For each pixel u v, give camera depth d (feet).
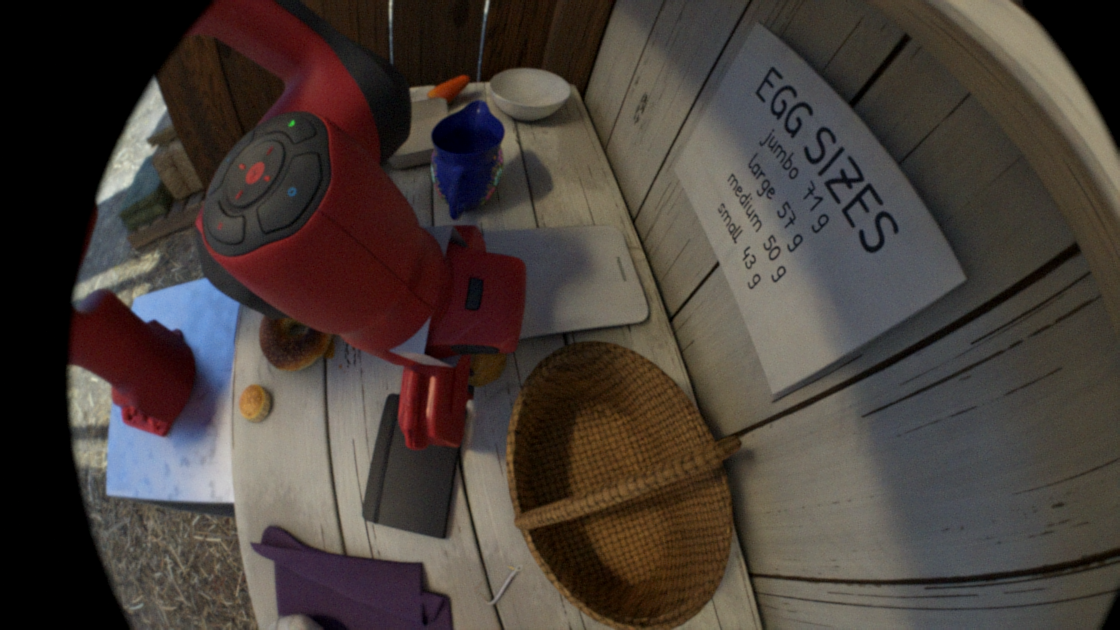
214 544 2.541
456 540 1.200
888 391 0.889
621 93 1.939
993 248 0.546
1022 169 0.420
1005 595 0.520
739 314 1.439
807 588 1.235
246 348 1.151
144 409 0.903
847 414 1.033
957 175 0.577
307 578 0.945
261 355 1.168
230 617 2.299
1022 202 0.447
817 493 1.175
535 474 1.336
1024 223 0.457
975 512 0.642
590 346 1.228
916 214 0.642
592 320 1.581
